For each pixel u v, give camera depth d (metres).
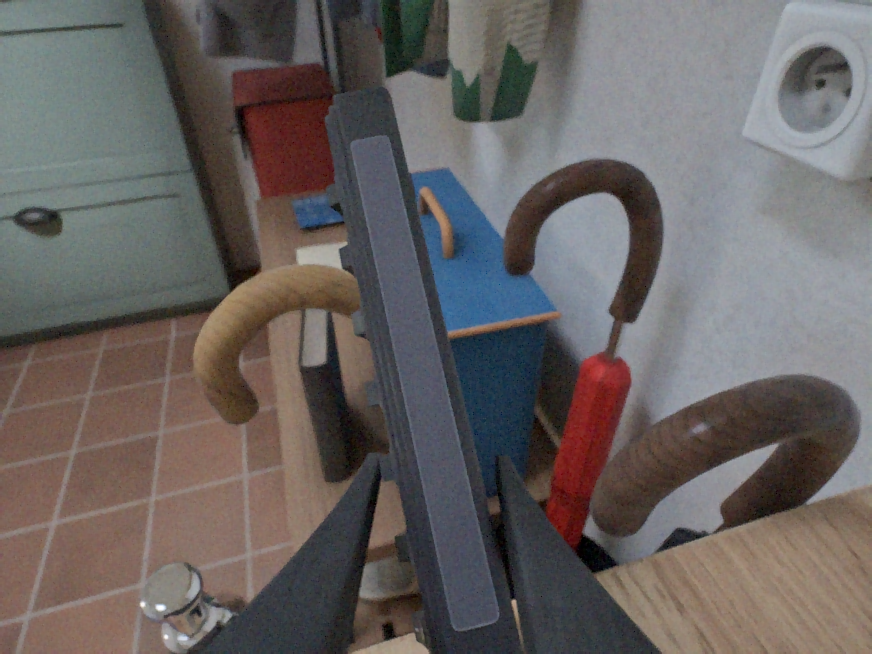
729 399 0.200
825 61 0.277
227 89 1.608
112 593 1.034
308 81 1.417
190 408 1.411
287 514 1.158
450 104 0.925
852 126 0.256
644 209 0.369
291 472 0.701
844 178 0.266
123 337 1.654
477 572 0.118
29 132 1.293
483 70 0.497
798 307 0.351
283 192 1.425
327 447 0.645
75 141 1.331
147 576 1.058
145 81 1.293
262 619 0.085
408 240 0.137
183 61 1.535
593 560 0.621
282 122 1.322
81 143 1.338
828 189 0.316
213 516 1.159
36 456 1.300
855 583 0.226
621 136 0.493
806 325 0.348
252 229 1.886
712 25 0.373
